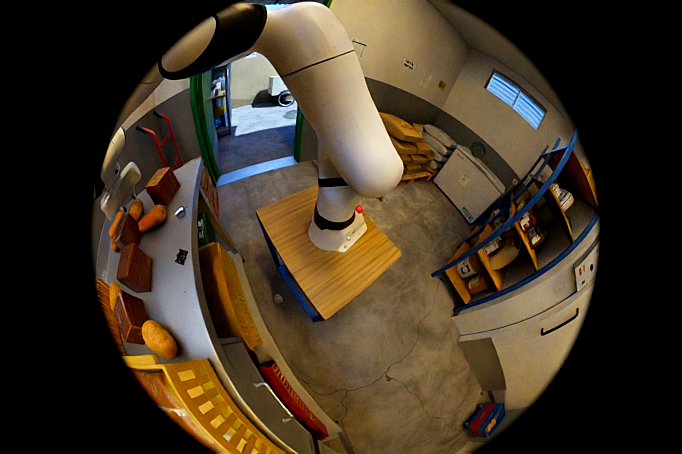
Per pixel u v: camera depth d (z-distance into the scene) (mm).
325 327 987
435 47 813
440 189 2412
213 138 1308
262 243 1208
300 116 1359
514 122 1008
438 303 1262
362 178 229
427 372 874
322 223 439
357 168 224
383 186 238
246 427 72
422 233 1694
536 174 596
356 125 188
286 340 872
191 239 266
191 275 225
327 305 435
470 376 820
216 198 1305
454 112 1911
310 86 133
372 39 733
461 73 1253
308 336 925
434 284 1367
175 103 403
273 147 1977
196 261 262
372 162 213
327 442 396
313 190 668
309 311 910
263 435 77
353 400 695
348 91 147
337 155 229
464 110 1721
